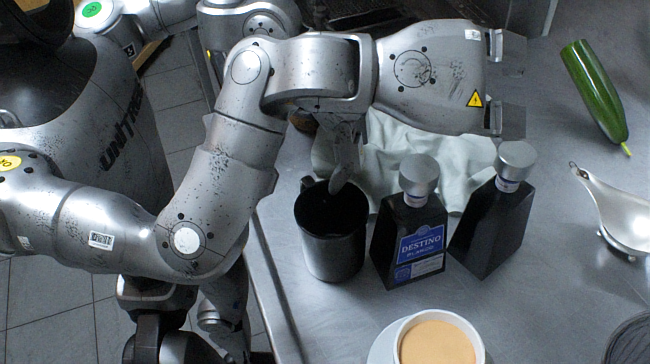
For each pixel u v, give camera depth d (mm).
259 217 673
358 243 550
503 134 373
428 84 348
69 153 457
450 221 652
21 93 452
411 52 348
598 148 727
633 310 552
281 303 559
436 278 597
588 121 767
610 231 616
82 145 469
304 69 339
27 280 1643
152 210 610
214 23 461
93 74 505
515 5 916
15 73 448
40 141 441
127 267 392
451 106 350
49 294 1604
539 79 842
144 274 397
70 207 385
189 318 1528
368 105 356
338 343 549
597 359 518
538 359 523
